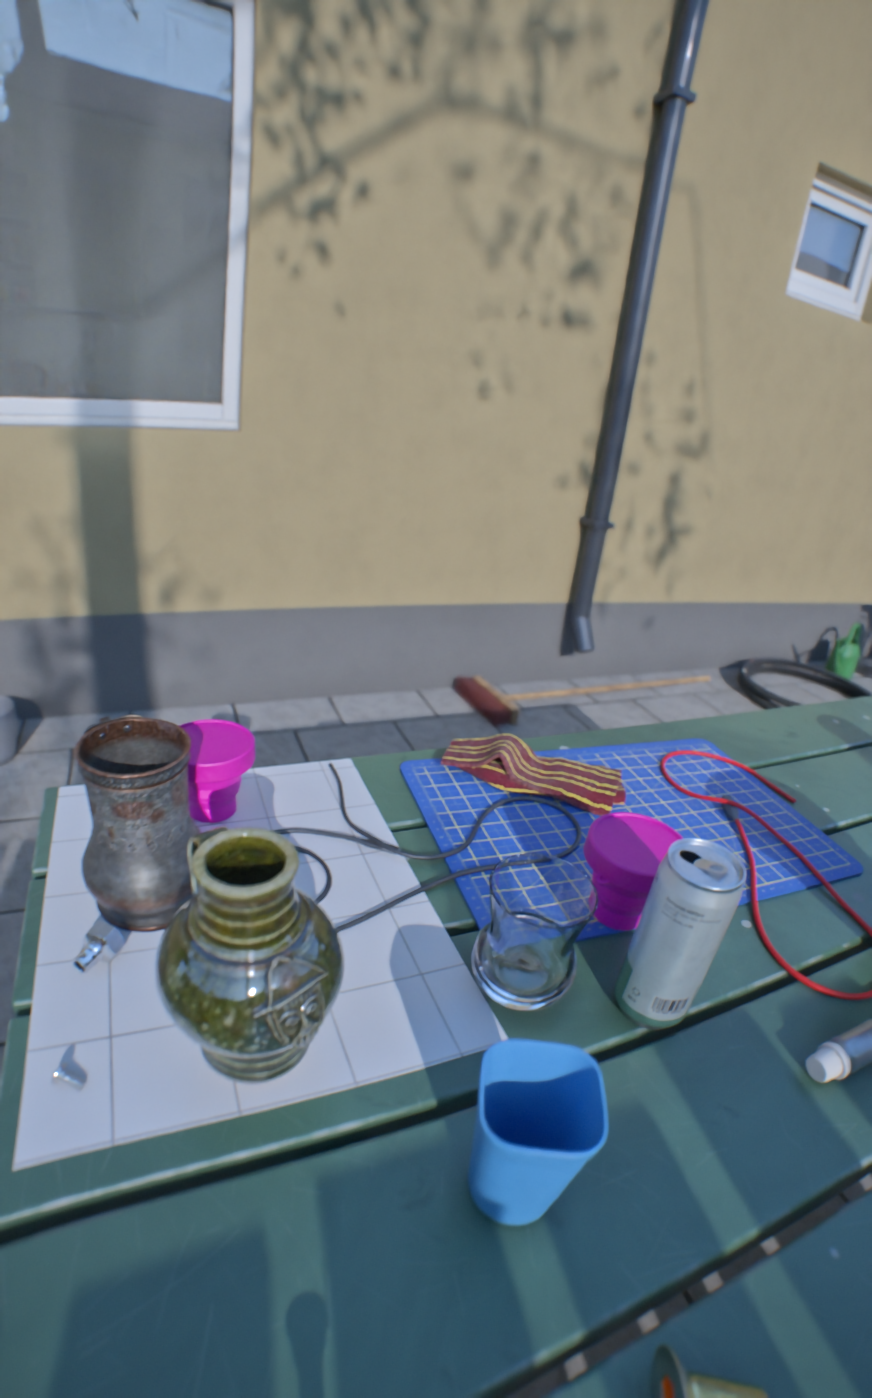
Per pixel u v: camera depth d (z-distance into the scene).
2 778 1.786
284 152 1.671
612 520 2.656
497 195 1.933
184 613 2.161
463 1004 0.474
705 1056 0.447
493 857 0.633
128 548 2.000
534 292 2.123
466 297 2.050
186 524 2.040
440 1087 0.410
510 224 1.990
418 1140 0.374
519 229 2.007
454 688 2.713
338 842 0.630
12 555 1.867
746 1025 0.475
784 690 3.139
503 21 1.713
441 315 2.048
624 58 1.874
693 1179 0.364
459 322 2.079
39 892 0.514
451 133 1.801
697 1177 0.365
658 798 0.761
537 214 2.005
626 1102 0.410
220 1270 0.297
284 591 2.266
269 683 2.393
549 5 1.736
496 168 1.893
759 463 2.825
